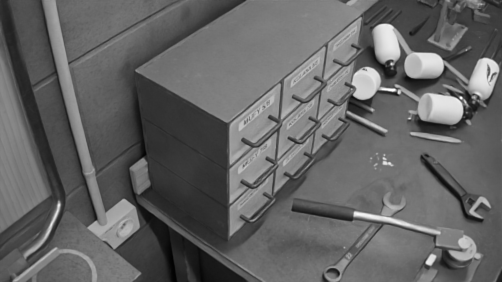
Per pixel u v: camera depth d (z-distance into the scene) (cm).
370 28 153.5
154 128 92.3
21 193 78.9
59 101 80.5
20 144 74.8
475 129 120.8
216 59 89.2
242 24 97.6
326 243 96.8
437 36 146.6
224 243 96.6
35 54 72.6
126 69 90.3
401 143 117.2
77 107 81.4
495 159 113.1
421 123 122.3
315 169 111.1
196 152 87.3
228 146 80.8
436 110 115.9
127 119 96.3
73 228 89.5
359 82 120.4
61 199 79.6
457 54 142.7
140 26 88.5
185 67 87.4
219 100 81.2
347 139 118.1
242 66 87.8
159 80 84.7
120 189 103.6
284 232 98.7
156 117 89.9
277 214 102.0
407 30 153.5
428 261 86.3
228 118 78.1
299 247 96.1
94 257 85.1
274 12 101.1
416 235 97.7
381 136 118.9
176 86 83.6
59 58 74.0
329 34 95.7
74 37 77.5
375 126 119.5
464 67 140.1
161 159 96.7
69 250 85.7
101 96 88.0
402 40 139.0
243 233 98.5
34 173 79.7
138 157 104.1
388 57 135.6
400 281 89.8
